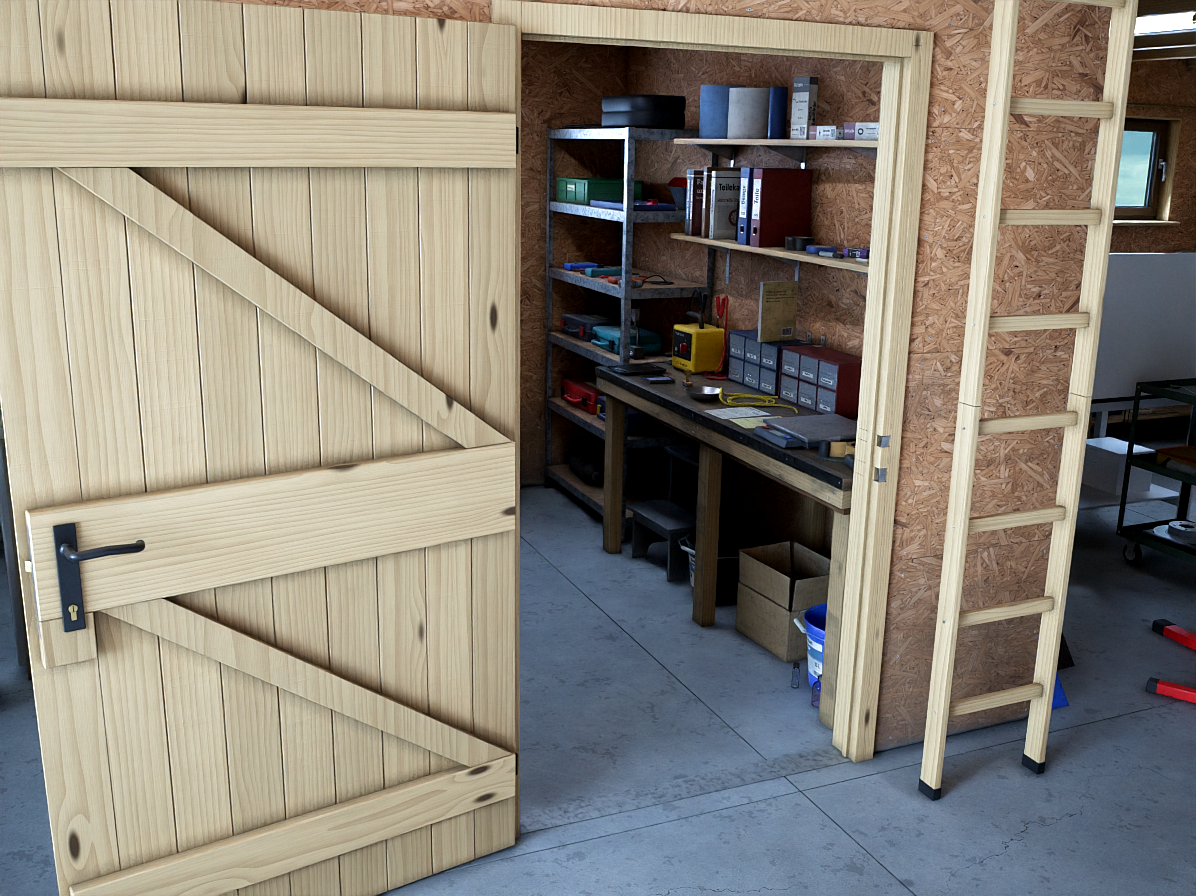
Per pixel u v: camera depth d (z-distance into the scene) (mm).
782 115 4545
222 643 2488
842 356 4418
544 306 6213
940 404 3410
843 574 3664
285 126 2322
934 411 3407
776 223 4574
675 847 3143
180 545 2383
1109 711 3956
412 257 2581
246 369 2418
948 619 3263
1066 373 3578
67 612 2273
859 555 3467
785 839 3189
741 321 5217
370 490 2608
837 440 3905
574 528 5754
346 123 2393
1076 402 3283
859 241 4364
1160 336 5304
